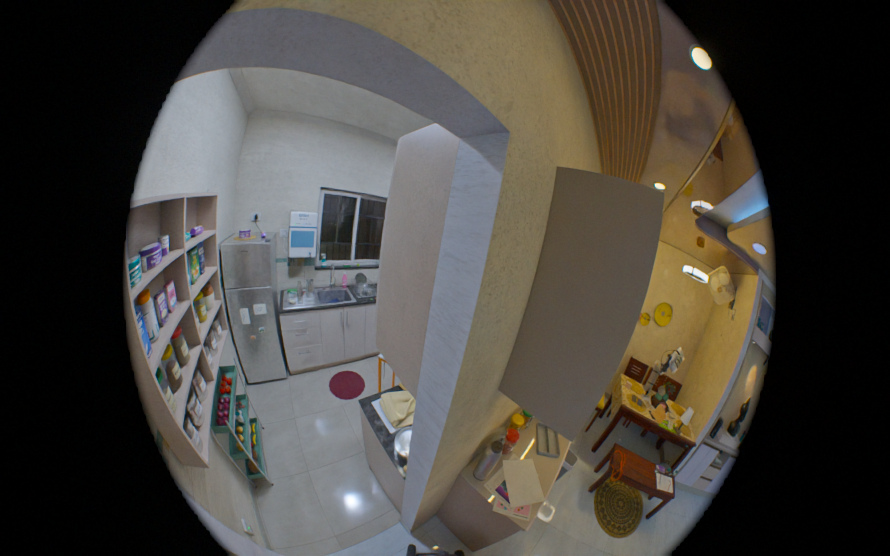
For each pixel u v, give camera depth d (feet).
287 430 4.003
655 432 3.355
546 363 1.653
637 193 0.992
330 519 2.314
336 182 7.022
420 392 1.623
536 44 0.804
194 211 1.466
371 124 6.315
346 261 8.698
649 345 6.761
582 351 1.406
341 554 1.549
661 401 4.167
